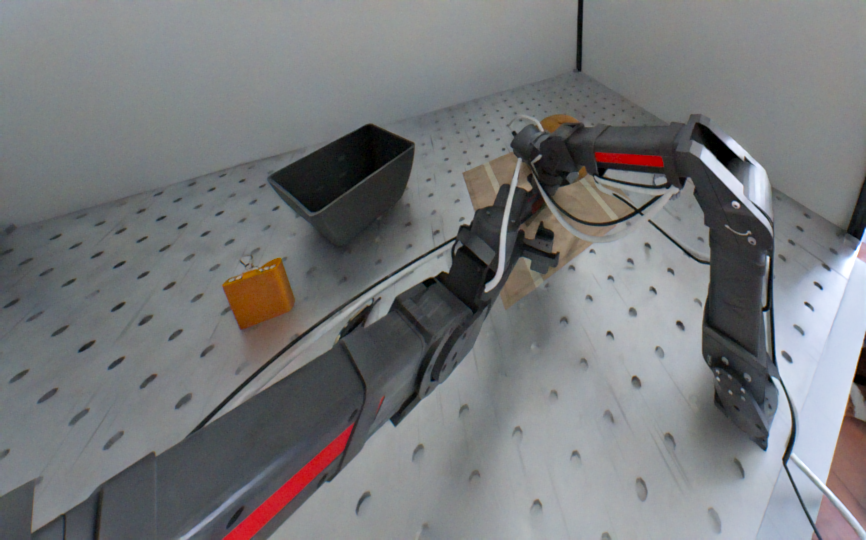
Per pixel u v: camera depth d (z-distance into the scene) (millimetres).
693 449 295
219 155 670
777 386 339
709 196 263
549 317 403
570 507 263
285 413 161
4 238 511
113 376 344
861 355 683
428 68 910
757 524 256
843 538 540
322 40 736
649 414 318
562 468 283
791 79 581
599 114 934
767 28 608
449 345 240
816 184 566
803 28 553
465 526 254
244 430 150
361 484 274
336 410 169
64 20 513
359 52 790
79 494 268
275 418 158
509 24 1047
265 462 141
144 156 603
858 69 493
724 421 313
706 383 341
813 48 544
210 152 660
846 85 509
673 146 296
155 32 576
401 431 305
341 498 267
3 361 356
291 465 147
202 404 323
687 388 337
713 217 264
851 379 347
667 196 289
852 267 472
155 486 123
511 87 1113
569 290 436
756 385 281
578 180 647
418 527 254
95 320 397
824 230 536
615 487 273
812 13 538
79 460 286
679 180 304
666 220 555
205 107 640
